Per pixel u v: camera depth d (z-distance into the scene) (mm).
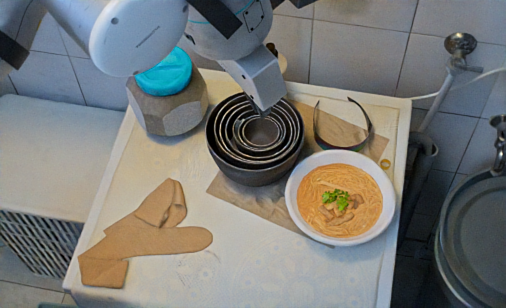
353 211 1350
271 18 746
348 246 1362
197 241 1372
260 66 770
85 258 1347
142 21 604
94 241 1381
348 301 1303
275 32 1543
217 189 1434
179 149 1488
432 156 1701
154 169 1464
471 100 1600
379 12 1429
